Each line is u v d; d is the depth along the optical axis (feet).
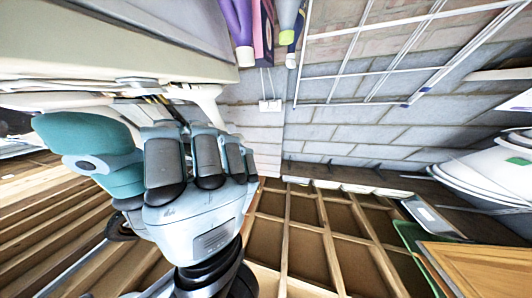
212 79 0.852
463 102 1.713
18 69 0.286
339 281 2.267
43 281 2.630
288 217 3.444
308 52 1.630
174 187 0.194
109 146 0.169
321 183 3.557
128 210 0.211
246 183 0.312
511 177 1.413
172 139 0.224
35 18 0.263
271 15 1.128
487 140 2.082
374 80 1.728
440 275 2.176
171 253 0.224
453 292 2.005
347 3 1.239
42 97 0.741
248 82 1.897
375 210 3.823
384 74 1.647
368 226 3.099
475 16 1.142
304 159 3.845
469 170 1.693
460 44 1.297
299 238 3.248
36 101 0.737
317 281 2.515
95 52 0.346
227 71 1.016
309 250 2.997
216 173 0.243
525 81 1.416
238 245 0.356
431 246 2.183
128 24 0.423
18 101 0.707
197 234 0.231
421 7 1.165
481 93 1.590
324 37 1.479
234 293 0.338
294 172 3.480
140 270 2.612
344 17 1.318
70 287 2.419
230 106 2.379
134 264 2.961
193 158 0.244
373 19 1.286
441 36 1.281
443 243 2.037
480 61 1.365
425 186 2.741
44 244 3.191
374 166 3.340
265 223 3.667
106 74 0.409
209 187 0.222
